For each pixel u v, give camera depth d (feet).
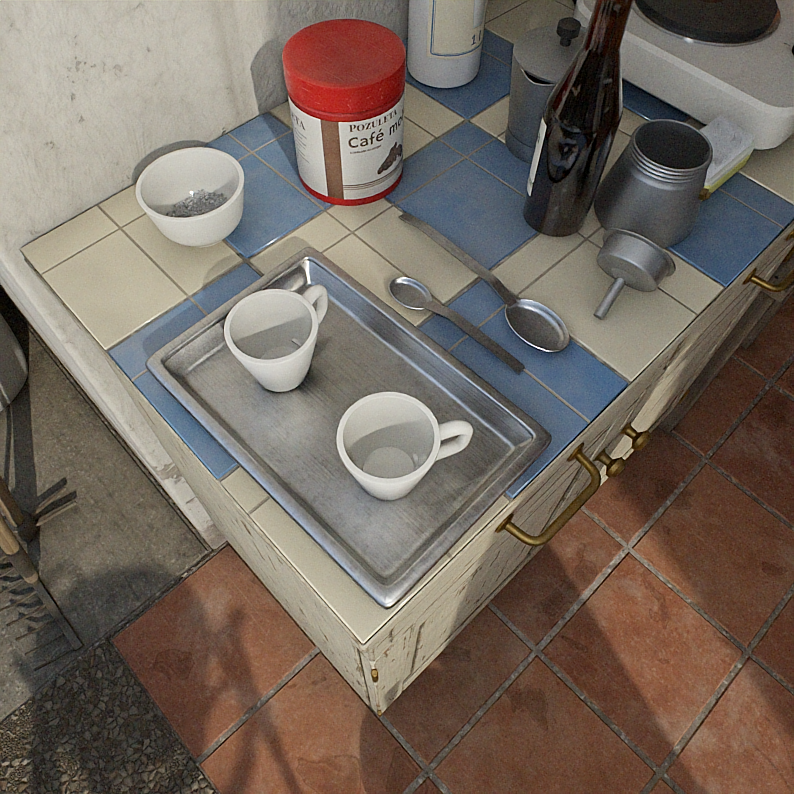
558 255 1.893
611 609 4.133
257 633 4.039
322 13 2.159
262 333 1.624
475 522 1.404
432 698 3.858
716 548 4.342
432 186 2.036
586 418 1.616
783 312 5.386
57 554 4.278
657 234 1.859
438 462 1.537
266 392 1.630
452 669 3.943
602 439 2.424
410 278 1.814
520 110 1.960
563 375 1.680
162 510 4.446
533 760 3.691
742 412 4.894
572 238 1.928
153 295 1.803
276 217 1.961
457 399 1.622
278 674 3.918
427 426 1.401
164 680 3.891
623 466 2.626
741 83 2.006
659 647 4.015
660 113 2.242
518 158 2.108
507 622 4.097
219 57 1.994
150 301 1.792
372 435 1.486
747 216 1.987
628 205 1.837
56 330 2.235
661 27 2.143
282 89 2.251
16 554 3.760
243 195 1.813
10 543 3.669
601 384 1.667
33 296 2.077
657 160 1.967
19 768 3.630
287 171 2.066
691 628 4.074
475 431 1.580
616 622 4.092
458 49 2.162
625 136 2.174
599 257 1.766
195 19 1.857
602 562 4.290
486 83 2.316
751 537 4.382
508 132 2.100
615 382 1.671
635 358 1.710
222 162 1.856
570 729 3.775
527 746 3.728
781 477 4.613
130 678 3.892
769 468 4.649
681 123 1.814
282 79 2.223
